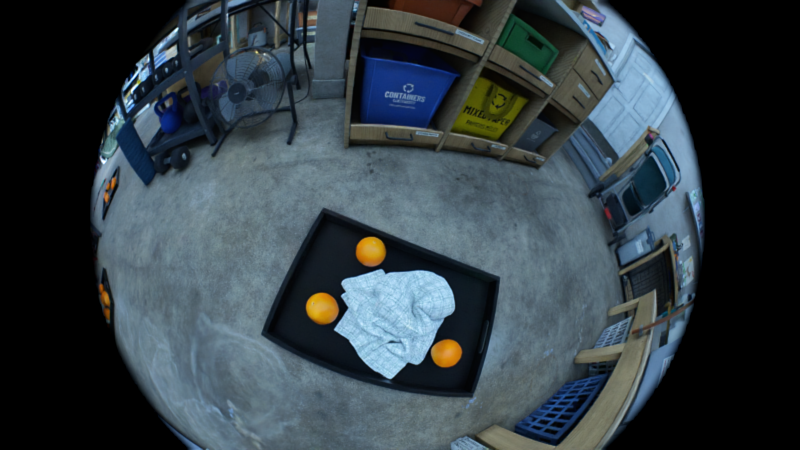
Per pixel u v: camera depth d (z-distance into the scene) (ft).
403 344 1.366
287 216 1.788
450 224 2.182
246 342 1.138
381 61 1.475
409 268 1.818
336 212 1.765
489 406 1.256
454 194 2.412
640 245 2.248
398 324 1.345
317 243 1.724
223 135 1.987
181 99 1.097
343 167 2.220
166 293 0.925
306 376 1.166
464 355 1.512
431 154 2.676
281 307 1.355
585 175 4.443
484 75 2.699
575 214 3.193
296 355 1.236
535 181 3.170
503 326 1.739
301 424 0.884
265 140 2.174
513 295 1.940
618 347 0.924
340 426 0.975
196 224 1.424
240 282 1.370
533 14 1.102
